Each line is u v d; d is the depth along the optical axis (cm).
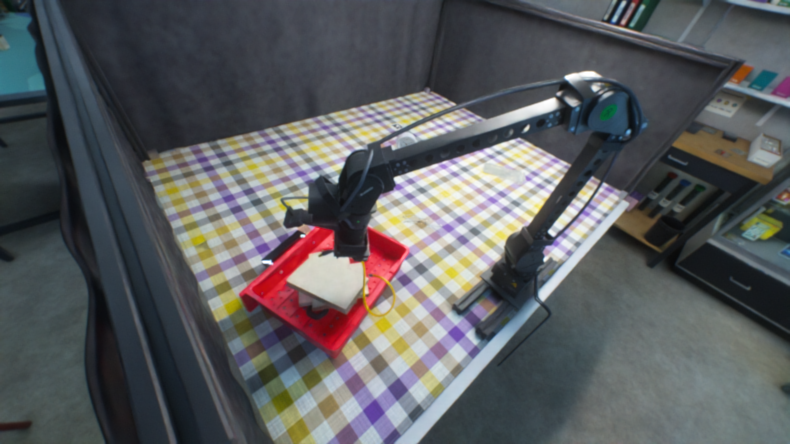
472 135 46.9
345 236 58.1
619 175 134.6
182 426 13.3
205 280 79.6
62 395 129.9
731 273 198.8
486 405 147.4
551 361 167.4
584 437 142.7
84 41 83.6
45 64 38.6
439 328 78.0
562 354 171.2
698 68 103.1
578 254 104.3
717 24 191.3
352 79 153.1
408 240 98.9
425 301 83.2
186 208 97.1
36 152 239.0
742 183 173.2
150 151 111.5
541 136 154.5
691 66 104.1
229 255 86.2
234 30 107.7
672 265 235.0
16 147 240.3
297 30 122.2
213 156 118.3
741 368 178.6
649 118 118.3
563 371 164.2
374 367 69.1
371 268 85.1
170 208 96.2
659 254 222.4
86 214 20.2
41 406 126.4
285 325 73.6
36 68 153.6
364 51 148.8
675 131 111.5
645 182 256.4
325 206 50.1
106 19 86.7
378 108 167.8
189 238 88.7
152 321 16.3
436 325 78.5
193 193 102.3
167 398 13.9
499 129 46.7
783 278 182.6
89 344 14.7
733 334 195.3
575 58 129.5
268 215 99.2
